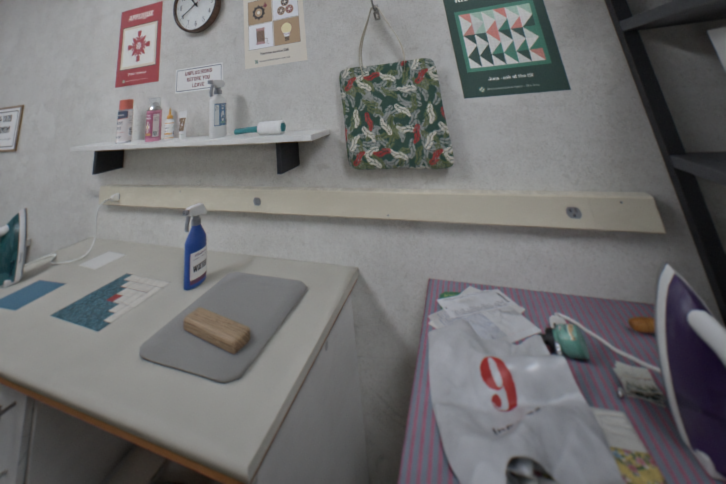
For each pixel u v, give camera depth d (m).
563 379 0.569
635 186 0.834
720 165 0.678
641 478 0.444
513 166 0.948
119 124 1.492
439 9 1.137
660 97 0.824
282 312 0.838
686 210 0.770
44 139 1.890
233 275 1.047
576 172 0.888
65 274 1.197
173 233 1.378
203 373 0.673
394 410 0.933
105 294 1.031
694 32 0.854
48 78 2.013
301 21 1.355
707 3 0.587
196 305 0.905
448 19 1.116
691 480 0.437
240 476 0.503
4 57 2.292
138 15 1.795
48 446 0.791
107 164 1.515
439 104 1.025
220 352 0.721
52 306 0.993
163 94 1.584
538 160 0.928
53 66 2.021
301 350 0.724
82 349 0.793
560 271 0.856
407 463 0.491
